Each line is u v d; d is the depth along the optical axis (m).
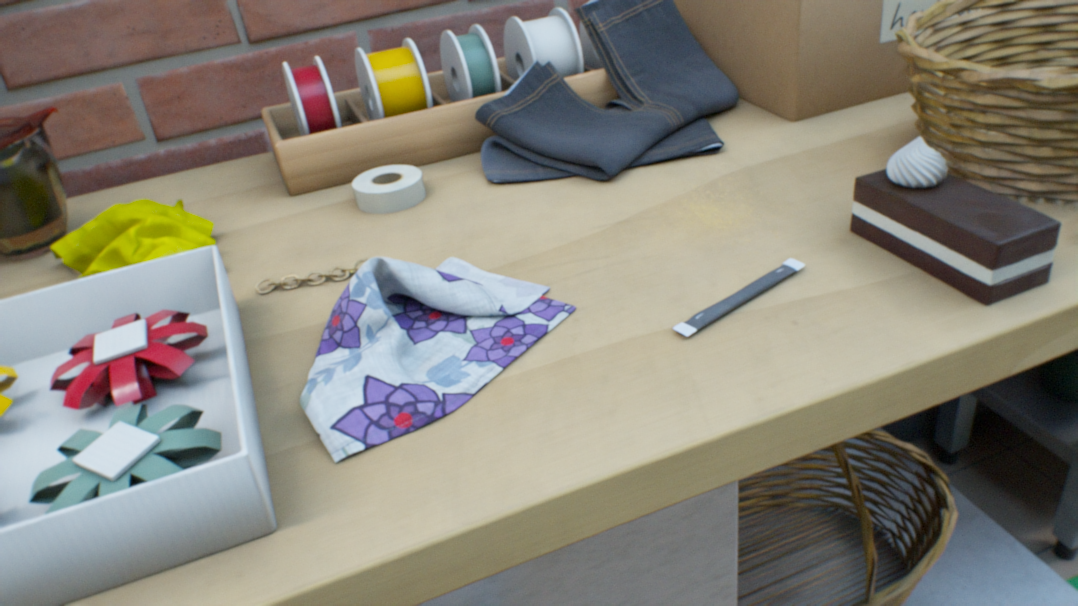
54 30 0.772
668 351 0.500
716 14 0.856
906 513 1.157
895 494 1.188
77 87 0.803
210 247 0.575
